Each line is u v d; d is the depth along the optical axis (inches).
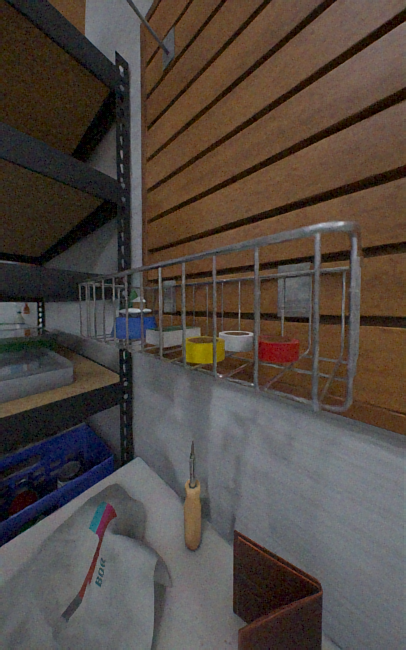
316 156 9.47
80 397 18.69
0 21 16.86
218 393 14.75
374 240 8.15
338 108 8.85
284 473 11.61
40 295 16.21
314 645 7.77
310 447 10.64
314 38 9.40
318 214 9.47
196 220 14.80
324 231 3.83
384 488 8.69
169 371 18.60
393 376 7.88
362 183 8.62
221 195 13.22
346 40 8.59
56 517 14.62
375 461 8.87
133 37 21.25
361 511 9.25
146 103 18.71
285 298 10.50
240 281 12.42
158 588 10.96
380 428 8.73
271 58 10.77
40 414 16.40
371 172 8.16
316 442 10.44
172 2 15.94
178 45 15.60
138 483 17.41
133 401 23.29
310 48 9.52
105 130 25.28
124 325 13.11
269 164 11.53
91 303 31.44
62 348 38.46
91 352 32.00
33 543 13.02
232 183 13.29
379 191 8.01
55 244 41.02
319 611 7.77
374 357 8.25
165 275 17.46
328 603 10.26
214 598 10.59
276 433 11.87
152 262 18.73
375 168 8.08
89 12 28.97
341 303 8.96
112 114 23.17
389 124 7.77
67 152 31.32
